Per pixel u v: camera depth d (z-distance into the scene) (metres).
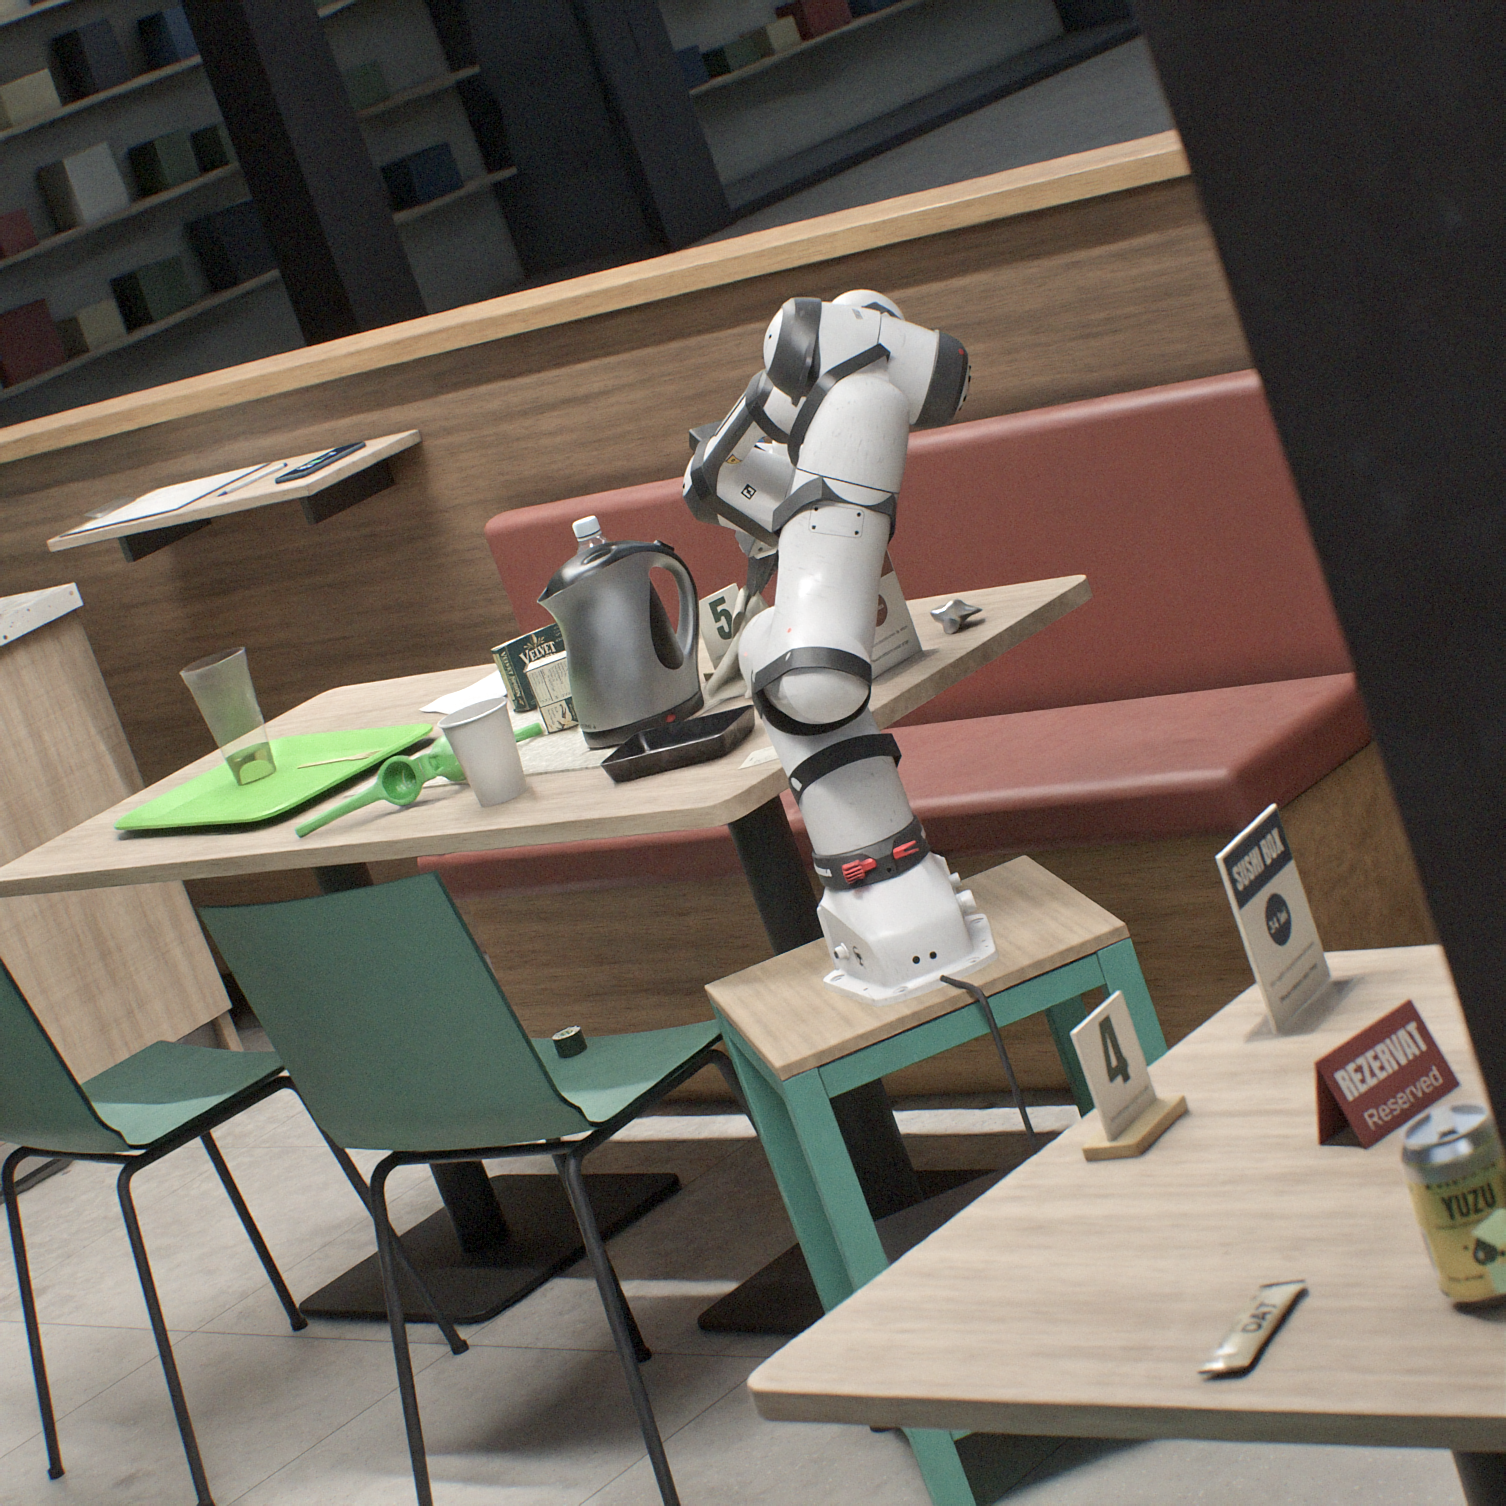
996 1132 5.319
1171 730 5.162
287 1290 5.511
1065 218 5.269
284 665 6.765
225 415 6.605
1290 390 1.423
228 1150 6.524
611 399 5.980
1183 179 5.114
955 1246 2.833
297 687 6.765
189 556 6.822
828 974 4.274
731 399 5.814
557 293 6.006
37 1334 5.246
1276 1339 2.478
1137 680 5.403
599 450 6.042
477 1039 4.335
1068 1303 2.657
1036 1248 2.774
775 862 4.833
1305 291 1.401
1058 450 5.333
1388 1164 2.689
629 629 4.768
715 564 5.856
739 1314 4.957
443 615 6.436
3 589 7.234
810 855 5.440
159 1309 4.967
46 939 6.736
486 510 6.266
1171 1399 2.448
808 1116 4.040
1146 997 4.095
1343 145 1.364
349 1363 5.326
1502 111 1.316
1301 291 1.402
